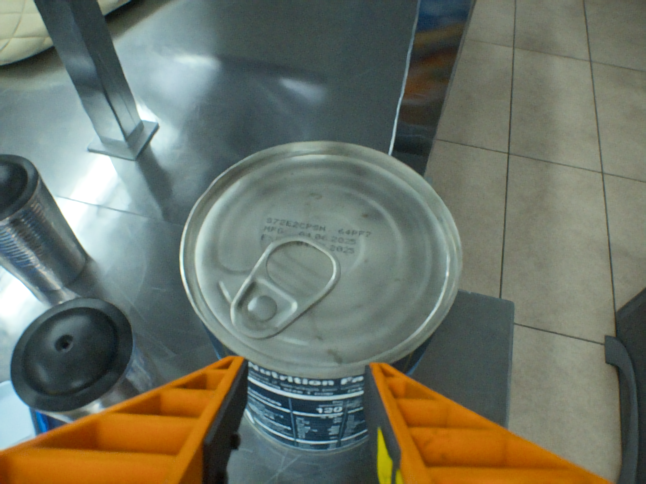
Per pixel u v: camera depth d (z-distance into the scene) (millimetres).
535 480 64
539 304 1273
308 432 182
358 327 136
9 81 394
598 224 1426
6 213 208
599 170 1550
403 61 416
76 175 337
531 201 1471
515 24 2017
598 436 1084
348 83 398
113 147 349
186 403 89
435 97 245
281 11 457
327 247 149
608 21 2051
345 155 173
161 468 63
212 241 151
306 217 158
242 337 133
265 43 428
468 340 251
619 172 1547
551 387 1147
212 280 143
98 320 176
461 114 1687
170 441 76
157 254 278
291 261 148
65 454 64
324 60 415
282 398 149
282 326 134
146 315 256
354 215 158
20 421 220
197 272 145
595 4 2127
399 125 266
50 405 163
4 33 385
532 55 1894
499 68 1841
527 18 2045
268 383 140
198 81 397
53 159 345
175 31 437
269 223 156
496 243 1381
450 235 154
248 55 417
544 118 1685
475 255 1356
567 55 1900
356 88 395
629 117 1700
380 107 382
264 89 392
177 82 396
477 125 1657
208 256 148
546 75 1824
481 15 2048
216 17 450
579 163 1566
